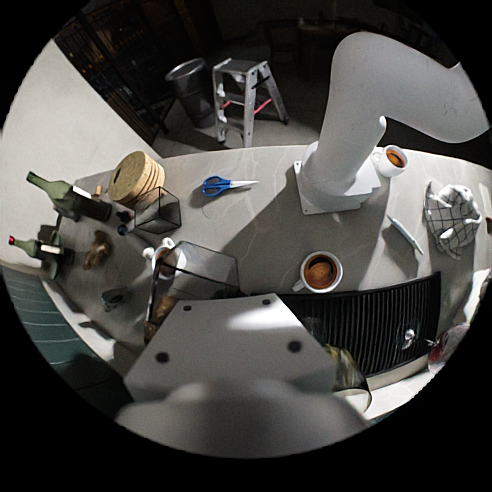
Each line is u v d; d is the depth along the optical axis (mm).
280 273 274
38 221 460
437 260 192
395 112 94
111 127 982
